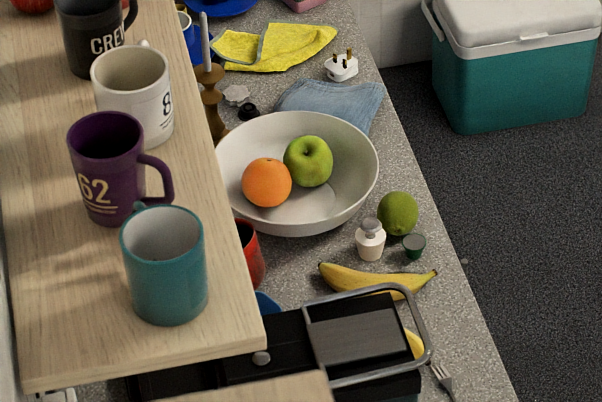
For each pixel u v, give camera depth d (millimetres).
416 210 2113
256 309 1435
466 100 3581
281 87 2394
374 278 2023
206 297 1430
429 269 2085
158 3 1813
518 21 3451
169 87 1588
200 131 1633
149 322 1420
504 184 3533
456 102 3602
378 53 3840
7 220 1537
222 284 1461
